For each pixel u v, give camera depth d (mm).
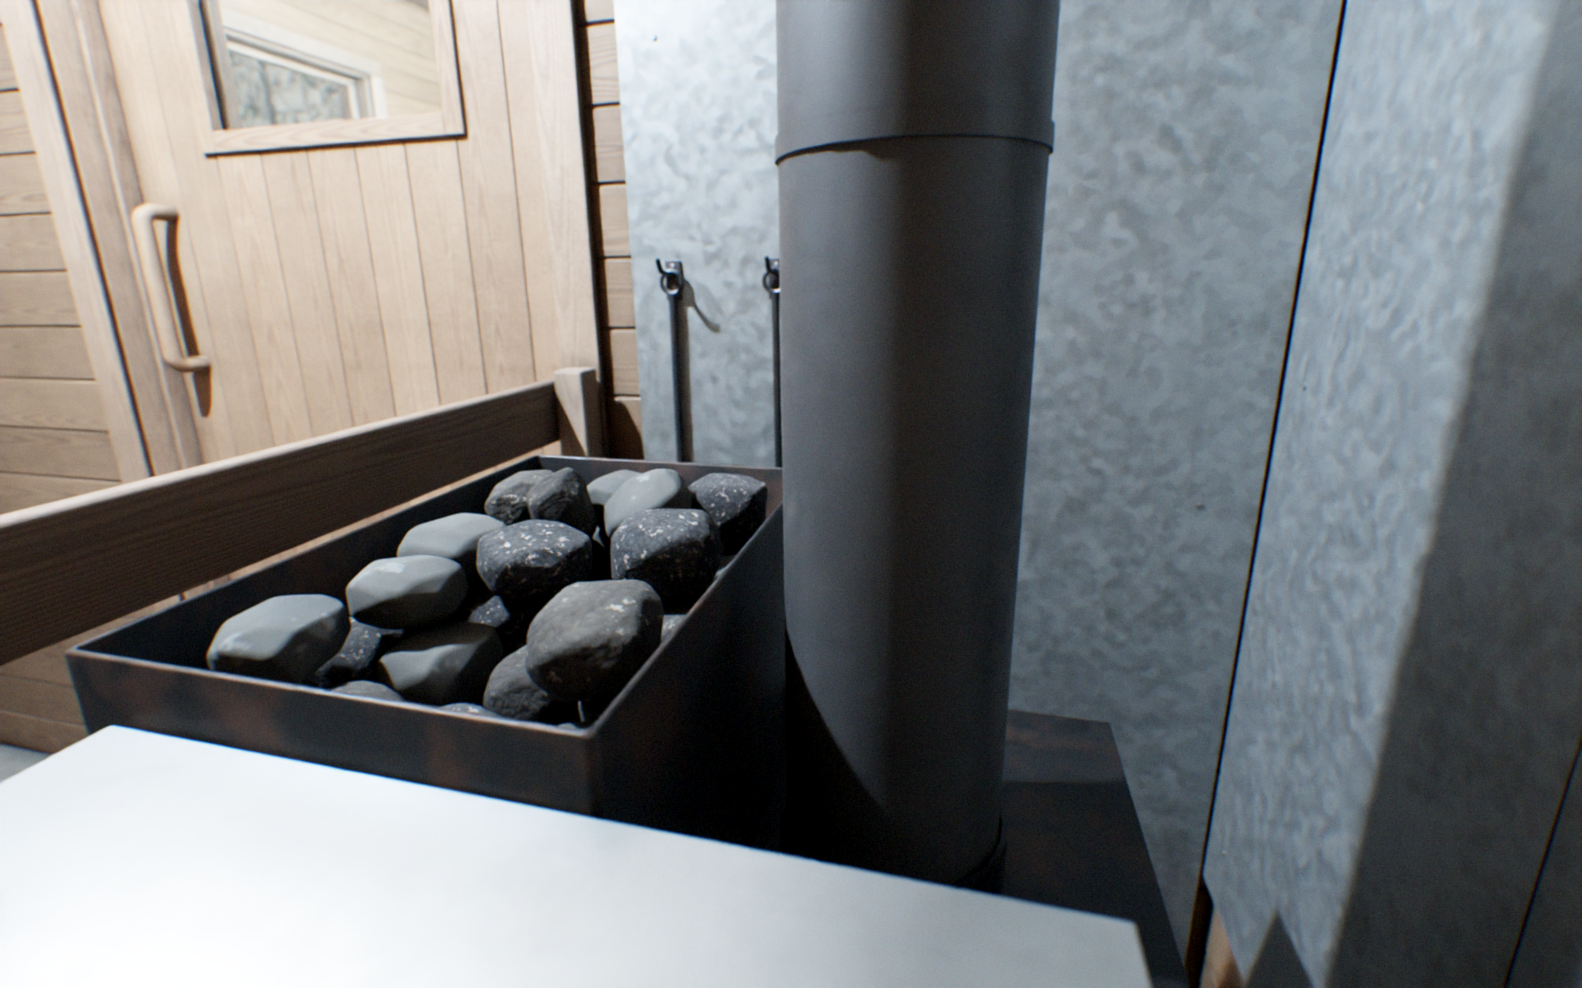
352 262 1170
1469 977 463
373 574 450
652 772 344
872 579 394
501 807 295
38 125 1146
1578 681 394
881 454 374
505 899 251
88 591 460
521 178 1058
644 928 239
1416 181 562
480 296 1125
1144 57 741
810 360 387
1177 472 833
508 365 1143
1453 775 487
